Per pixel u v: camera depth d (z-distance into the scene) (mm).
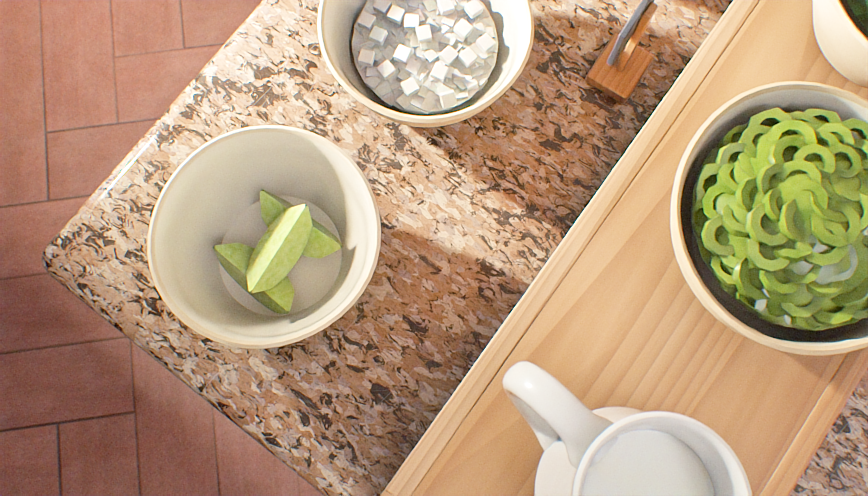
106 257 529
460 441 424
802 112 401
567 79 558
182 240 494
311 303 516
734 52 471
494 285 528
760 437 426
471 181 542
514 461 422
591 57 562
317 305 509
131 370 1426
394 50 521
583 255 445
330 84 556
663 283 443
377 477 502
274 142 492
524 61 493
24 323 1441
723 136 418
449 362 517
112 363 1428
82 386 1419
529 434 425
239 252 506
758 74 469
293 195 529
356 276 490
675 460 352
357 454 505
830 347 373
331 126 549
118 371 1425
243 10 1571
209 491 1384
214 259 518
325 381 514
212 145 480
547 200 540
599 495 348
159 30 1561
